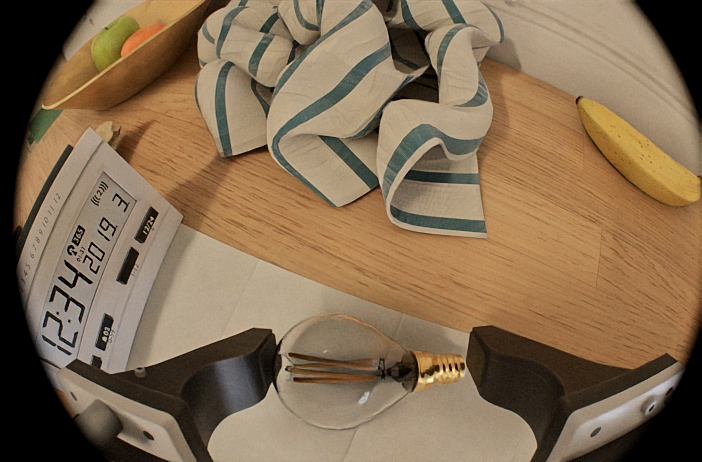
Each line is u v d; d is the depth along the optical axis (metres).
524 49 0.217
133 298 0.132
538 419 0.073
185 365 0.078
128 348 0.125
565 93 0.222
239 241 0.160
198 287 0.147
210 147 0.194
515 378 0.085
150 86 0.245
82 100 0.179
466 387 0.122
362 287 0.147
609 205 0.166
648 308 0.130
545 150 0.187
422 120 0.135
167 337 0.133
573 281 0.144
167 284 0.147
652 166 0.148
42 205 0.081
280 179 0.178
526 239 0.157
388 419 0.117
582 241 0.155
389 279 0.149
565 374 0.068
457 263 0.152
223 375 0.086
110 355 0.113
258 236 0.161
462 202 0.165
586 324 0.132
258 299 0.144
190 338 0.134
